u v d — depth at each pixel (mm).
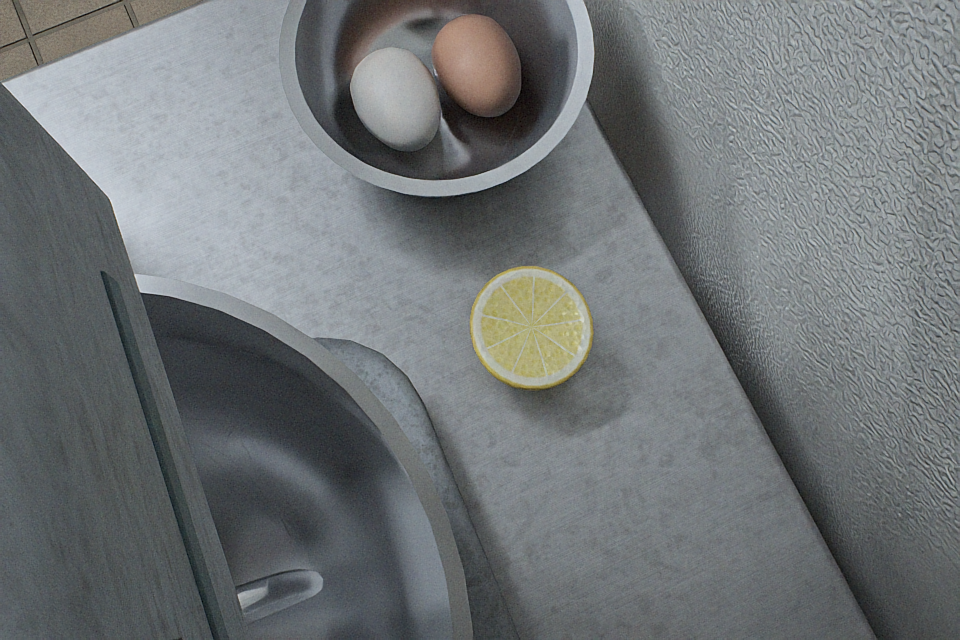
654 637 474
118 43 545
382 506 396
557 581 479
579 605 477
